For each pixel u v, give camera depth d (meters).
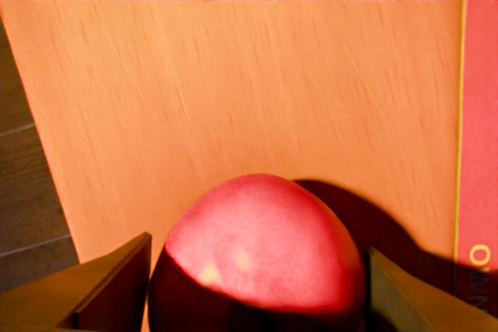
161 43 0.214
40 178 1.214
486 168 0.212
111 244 0.229
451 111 0.213
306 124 0.217
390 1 0.207
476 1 0.202
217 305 0.173
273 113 0.216
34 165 1.209
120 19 0.213
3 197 1.225
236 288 0.171
